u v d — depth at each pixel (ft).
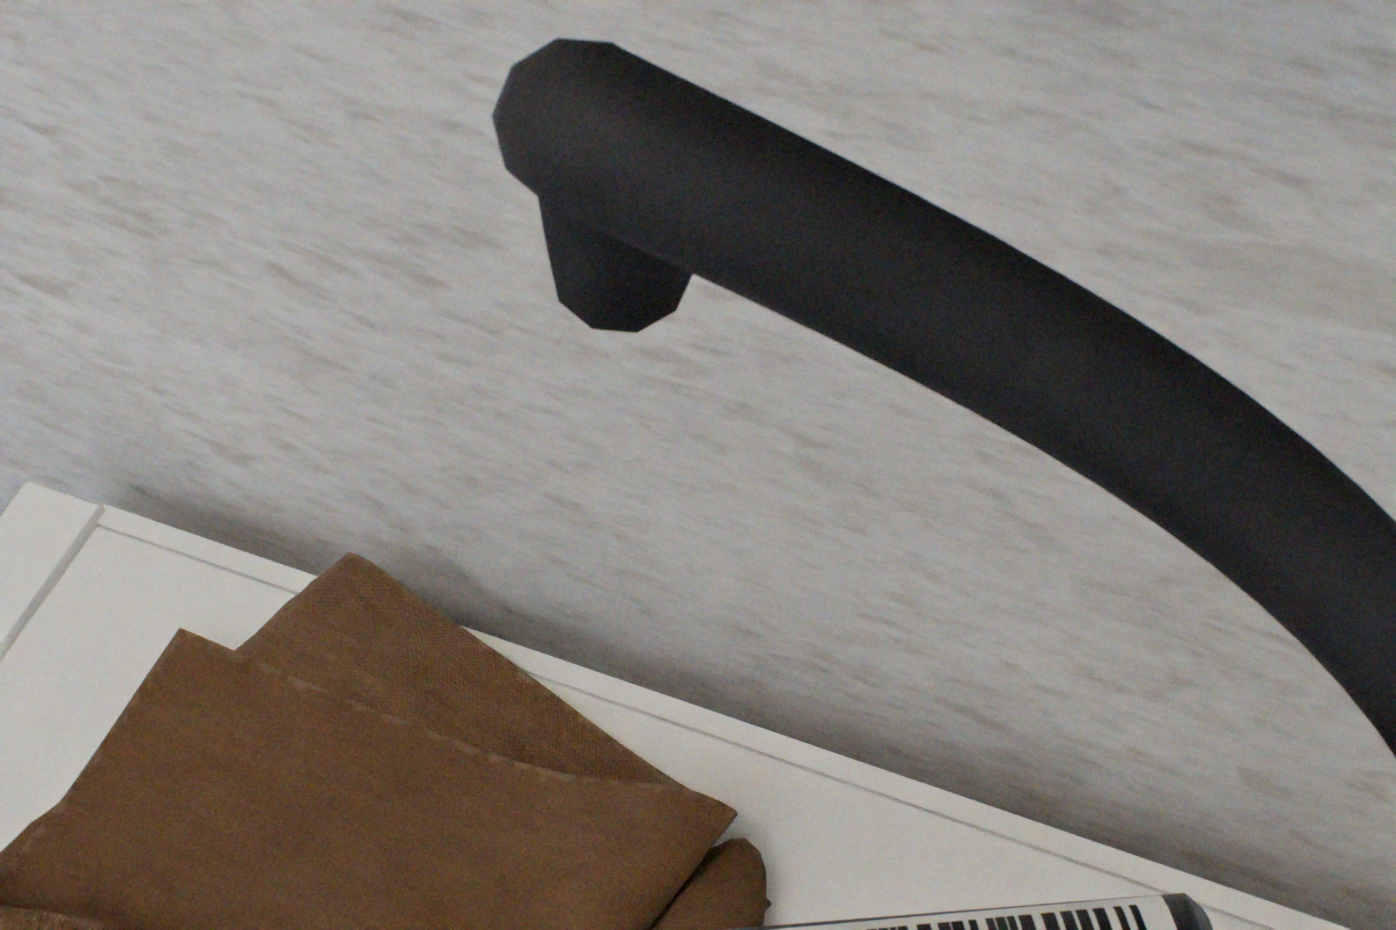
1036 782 1.922
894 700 1.925
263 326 1.926
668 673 2.028
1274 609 0.431
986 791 1.958
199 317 1.953
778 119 1.548
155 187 1.860
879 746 1.976
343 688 1.968
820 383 1.703
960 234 0.394
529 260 1.740
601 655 2.051
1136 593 1.719
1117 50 1.403
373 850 1.892
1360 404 1.513
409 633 1.981
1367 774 1.752
